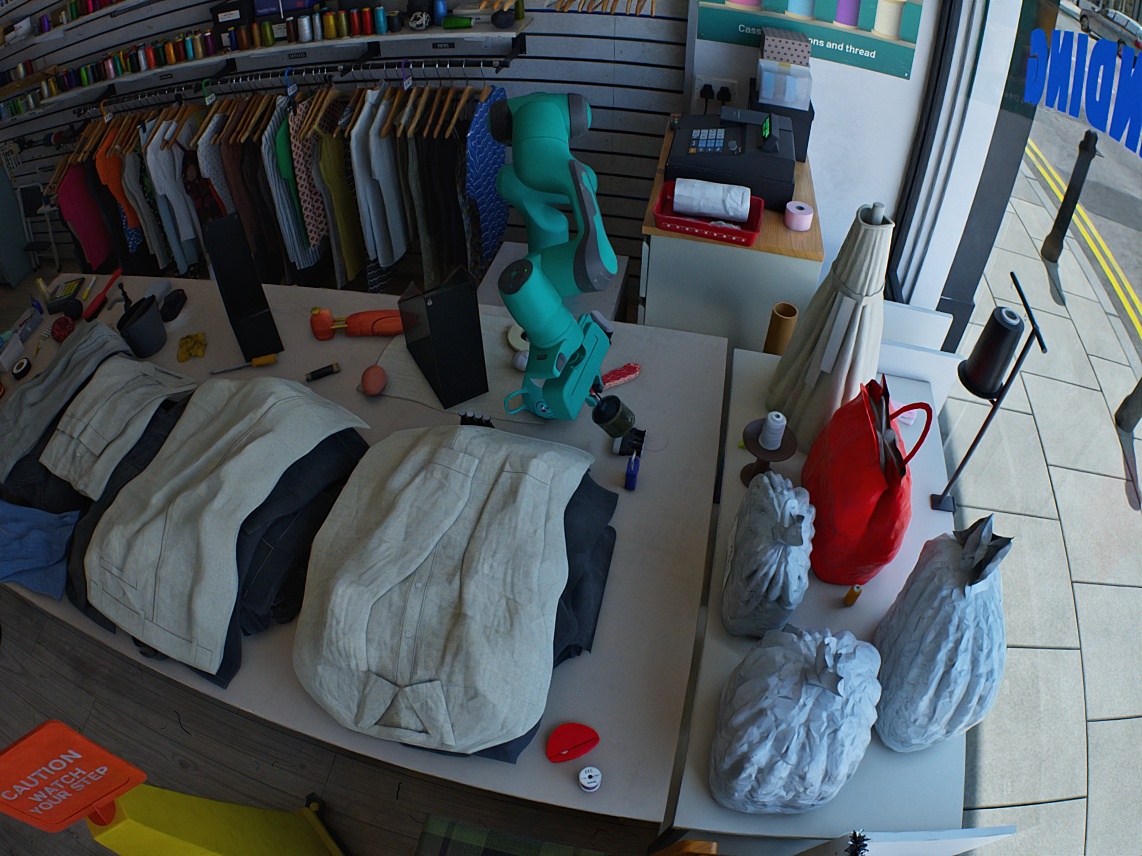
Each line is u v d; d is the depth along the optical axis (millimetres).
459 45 2350
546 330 1192
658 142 2514
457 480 1226
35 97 2518
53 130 2889
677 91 2347
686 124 1925
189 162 2514
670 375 1623
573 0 1816
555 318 1186
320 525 1301
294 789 1692
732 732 891
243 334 1604
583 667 1152
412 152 2312
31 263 3659
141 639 1067
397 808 1679
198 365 1681
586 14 2170
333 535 1191
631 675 1140
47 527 1223
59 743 612
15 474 1230
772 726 854
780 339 1725
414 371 1641
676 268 1830
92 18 2317
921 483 1433
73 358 1398
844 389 1377
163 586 1077
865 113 2084
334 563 1121
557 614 1118
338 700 1037
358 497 1249
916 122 2043
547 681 1017
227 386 1362
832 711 854
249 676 1119
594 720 1086
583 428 1517
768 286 1800
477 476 1238
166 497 1180
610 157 2611
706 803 1003
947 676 895
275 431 1262
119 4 2052
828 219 2449
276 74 2254
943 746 1023
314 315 1683
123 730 1744
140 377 1465
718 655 1190
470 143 2152
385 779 1738
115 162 2543
